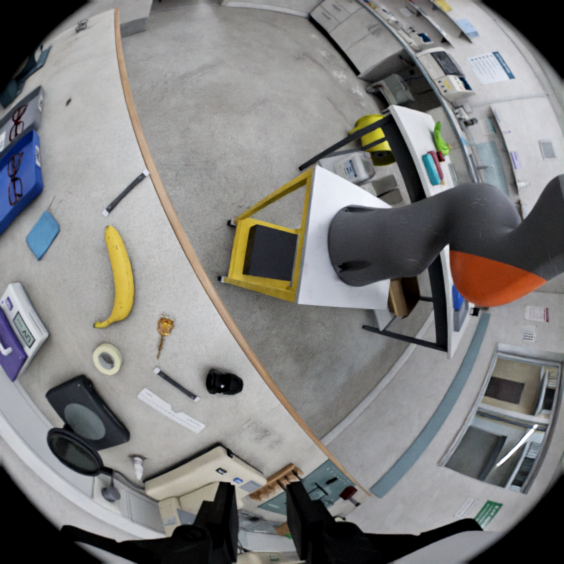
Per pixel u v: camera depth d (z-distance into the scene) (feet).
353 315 6.028
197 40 3.037
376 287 2.122
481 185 0.823
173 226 1.115
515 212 0.660
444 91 3.940
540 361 3.236
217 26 3.148
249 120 4.180
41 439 0.370
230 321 1.314
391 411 5.715
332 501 2.137
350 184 1.886
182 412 1.150
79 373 0.810
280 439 1.547
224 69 3.653
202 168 3.809
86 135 0.729
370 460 4.406
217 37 3.287
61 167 0.677
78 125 0.669
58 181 0.685
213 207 3.999
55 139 0.586
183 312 1.169
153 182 1.028
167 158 3.430
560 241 0.316
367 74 5.819
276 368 4.876
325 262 1.768
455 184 3.476
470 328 6.701
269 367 4.783
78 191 0.783
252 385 1.403
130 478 0.863
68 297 0.799
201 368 1.226
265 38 4.016
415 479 3.098
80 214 0.812
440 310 3.645
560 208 0.277
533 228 0.461
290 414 1.586
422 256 1.289
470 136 5.212
